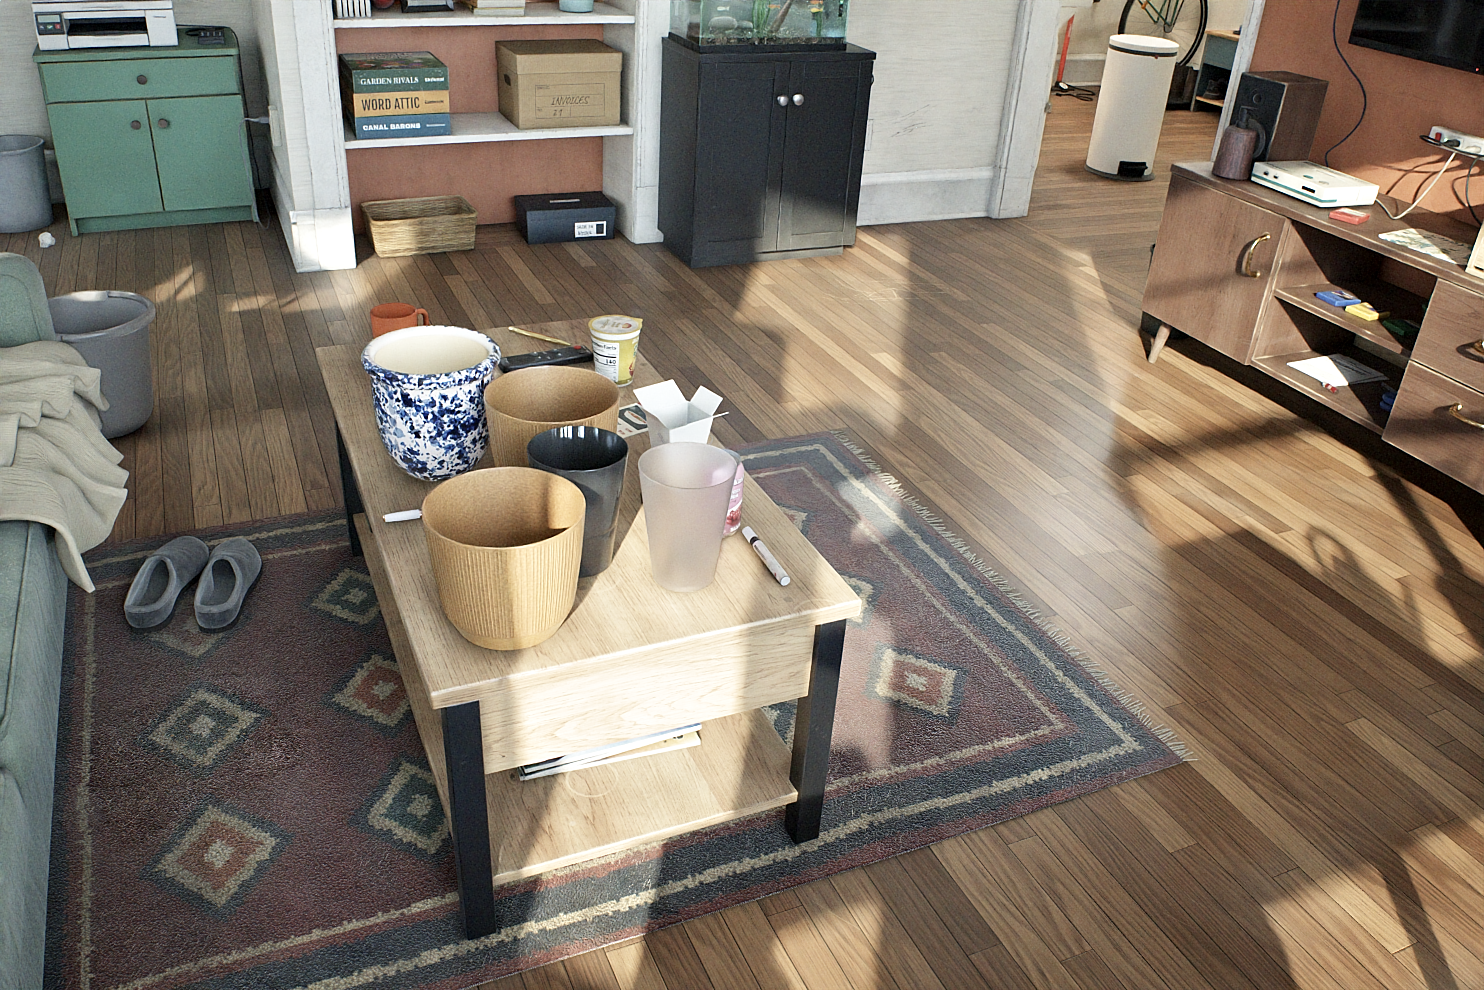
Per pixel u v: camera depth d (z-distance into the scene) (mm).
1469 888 1743
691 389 3131
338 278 3707
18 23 3937
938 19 4241
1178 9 7423
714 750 1777
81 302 2716
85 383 1908
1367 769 1969
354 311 3475
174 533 2378
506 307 3567
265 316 3407
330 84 3499
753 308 3676
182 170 3960
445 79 3670
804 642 1568
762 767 1751
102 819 1704
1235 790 1909
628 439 1907
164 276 3647
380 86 3600
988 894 1694
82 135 3782
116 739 1852
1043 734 1998
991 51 4394
